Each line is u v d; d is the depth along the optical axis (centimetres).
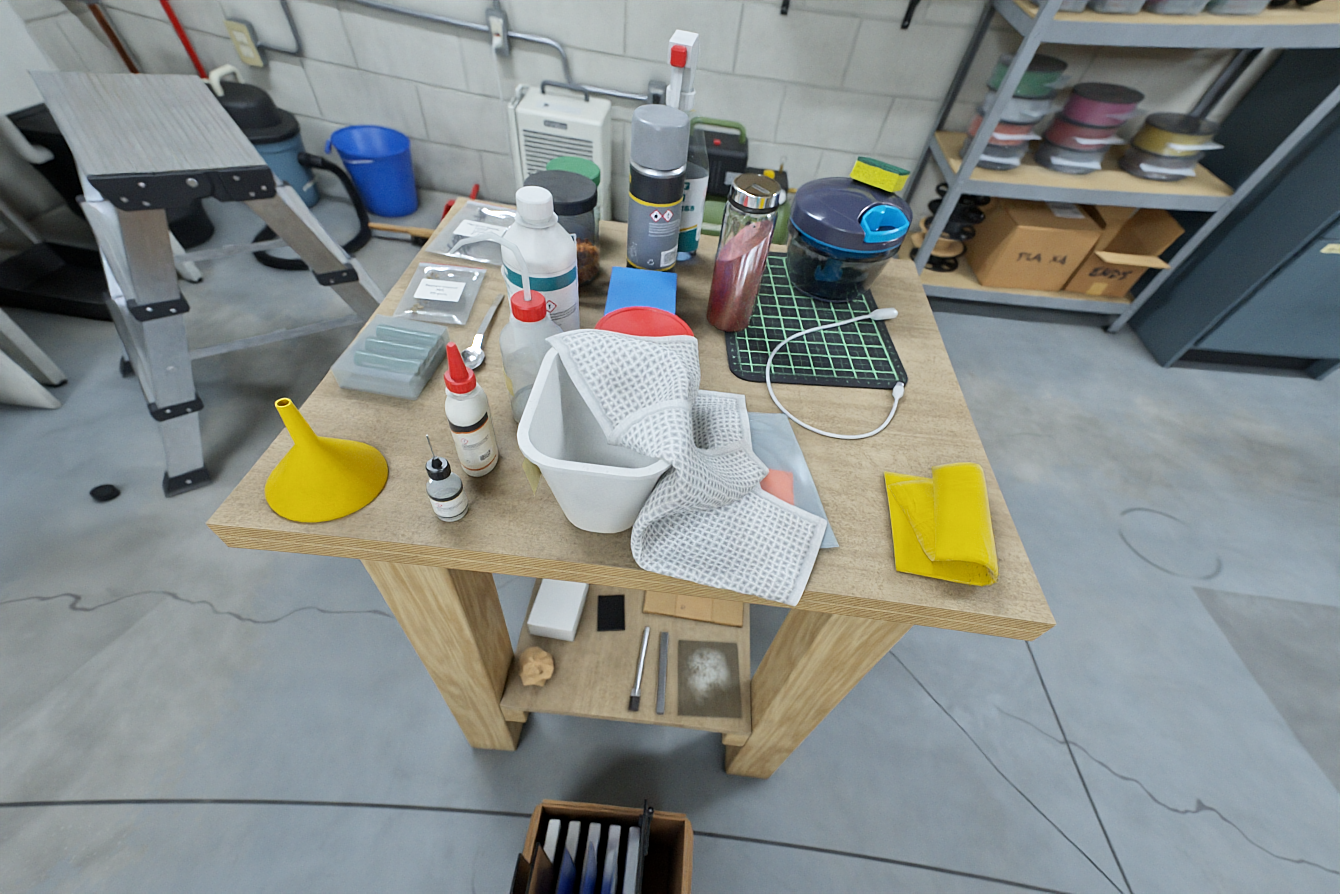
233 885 100.5
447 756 113.7
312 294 203.5
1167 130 200.3
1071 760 126.9
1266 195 204.4
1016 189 201.4
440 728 116.8
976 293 230.6
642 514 43.9
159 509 143.3
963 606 49.4
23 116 181.6
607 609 106.5
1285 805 127.7
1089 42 173.1
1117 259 216.6
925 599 49.5
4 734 112.5
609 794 112.2
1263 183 206.2
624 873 85.3
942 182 243.1
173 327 126.0
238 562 136.0
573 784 112.6
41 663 120.1
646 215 67.9
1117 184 204.5
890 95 222.1
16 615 125.6
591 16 211.0
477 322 68.0
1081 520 172.1
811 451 59.8
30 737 112.3
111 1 227.0
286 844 103.9
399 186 235.0
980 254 235.0
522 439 40.8
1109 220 241.8
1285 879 119.3
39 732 112.8
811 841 111.1
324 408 56.5
